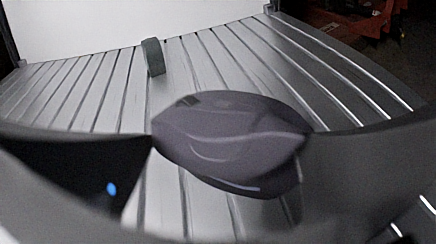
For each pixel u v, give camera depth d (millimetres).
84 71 552
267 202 113
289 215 83
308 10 1578
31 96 463
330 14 1293
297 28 408
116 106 366
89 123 331
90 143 52
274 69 315
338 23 1173
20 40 693
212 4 593
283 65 312
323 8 1486
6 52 4168
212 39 528
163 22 620
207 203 145
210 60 452
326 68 242
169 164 213
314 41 337
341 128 130
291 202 96
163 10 613
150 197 172
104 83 463
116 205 57
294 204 91
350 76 188
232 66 379
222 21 600
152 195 174
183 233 118
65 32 663
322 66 252
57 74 569
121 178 64
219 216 124
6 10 675
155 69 430
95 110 367
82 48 668
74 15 647
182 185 186
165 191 176
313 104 197
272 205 107
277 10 550
